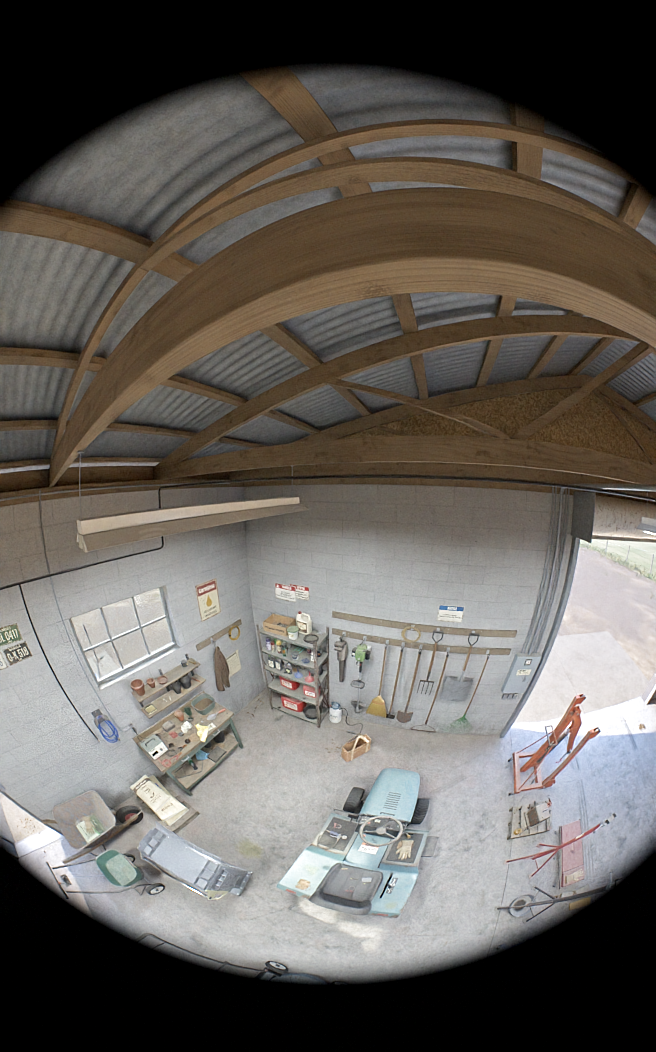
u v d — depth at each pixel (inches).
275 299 5.16
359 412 98.47
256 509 45.81
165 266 14.27
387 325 43.44
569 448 33.93
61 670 38.04
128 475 76.92
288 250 4.38
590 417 63.67
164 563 89.33
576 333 25.62
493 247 2.31
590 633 147.12
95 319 16.27
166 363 7.63
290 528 125.00
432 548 98.96
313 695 121.44
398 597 107.32
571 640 151.33
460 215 2.18
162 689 79.73
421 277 3.94
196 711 88.77
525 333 32.64
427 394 82.36
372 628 114.35
